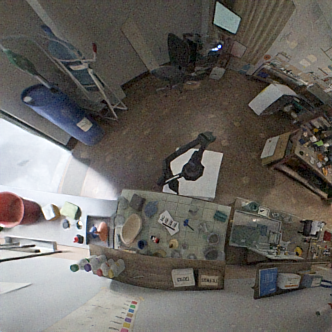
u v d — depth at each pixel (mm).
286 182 2327
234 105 1076
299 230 1628
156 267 333
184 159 613
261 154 1830
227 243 1017
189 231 735
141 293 224
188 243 740
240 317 393
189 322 264
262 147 1803
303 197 2727
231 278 764
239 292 597
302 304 590
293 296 674
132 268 223
